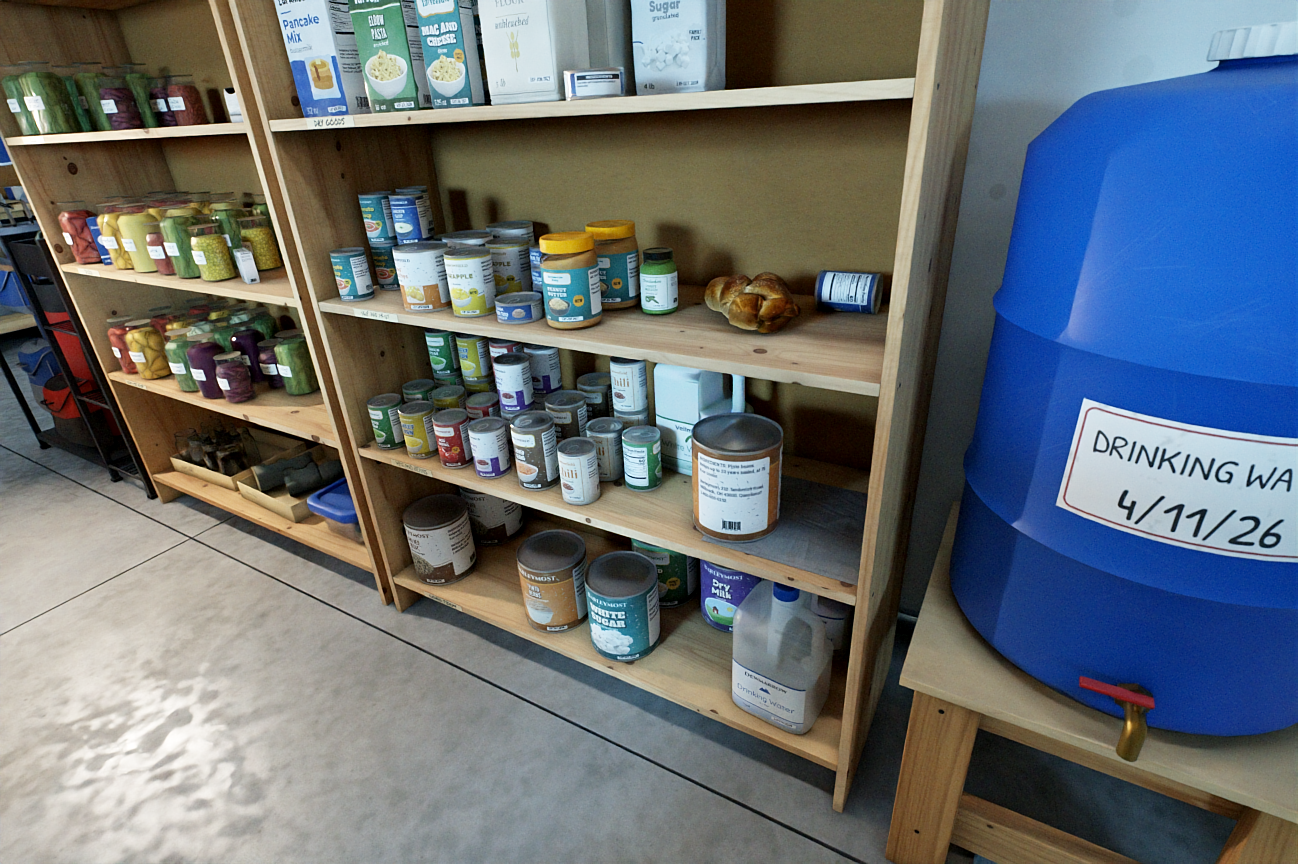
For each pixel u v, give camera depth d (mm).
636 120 1289
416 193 1386
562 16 935
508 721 1434
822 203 1175
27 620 1816
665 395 1305
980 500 919
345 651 1649
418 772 1332
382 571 1760
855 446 1332
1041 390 782
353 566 1965
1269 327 602
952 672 939
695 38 973
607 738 1384
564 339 1092
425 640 1670
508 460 1400
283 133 1274
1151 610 755
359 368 1516
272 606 1819
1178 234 621
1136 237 650
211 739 1430
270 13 1214
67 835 1248
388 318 1299
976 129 1144
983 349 1266
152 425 2276
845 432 1331
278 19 1228
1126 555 749
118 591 1913
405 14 1052
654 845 1177
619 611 1351
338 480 1951
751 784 1273
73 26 1911
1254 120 577
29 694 1572
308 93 1223
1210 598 713
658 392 1315
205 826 1251
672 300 1175
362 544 1857
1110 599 778
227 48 1218
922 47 682
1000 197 1167
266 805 1283
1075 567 796
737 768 1305
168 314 2089
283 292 1497
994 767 1280
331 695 1524
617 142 1328
